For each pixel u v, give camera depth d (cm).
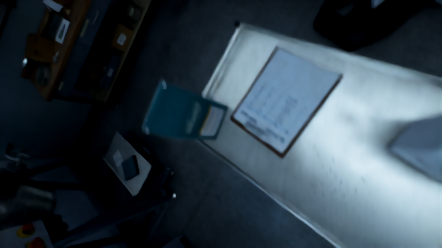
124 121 231.8
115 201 220.8
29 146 232.2
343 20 104.1
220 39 180.3
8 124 206.9
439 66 107.1
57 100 231.7
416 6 102.2
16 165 152.2
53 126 242.1
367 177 49.5
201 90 183.1
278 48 64.6
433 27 110.4
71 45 170.2
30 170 155.3
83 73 239.5
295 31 147.8
